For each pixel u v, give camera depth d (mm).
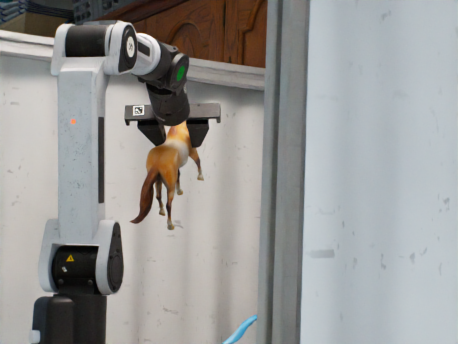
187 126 1994
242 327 1663
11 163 2456
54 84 2492
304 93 1038
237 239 2685
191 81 2649
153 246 2583
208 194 2638
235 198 2688
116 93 2555
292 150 1017
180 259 2601
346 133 1013
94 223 1572
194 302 2617
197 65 2587
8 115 2458
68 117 1575
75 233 1576
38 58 2449
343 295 999
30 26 5026
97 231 1574
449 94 1067
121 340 2506
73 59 1604
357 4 1034
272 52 1048
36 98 2477
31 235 2446
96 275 1556
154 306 2574
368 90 1038
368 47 1040
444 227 1055
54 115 2487
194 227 2633
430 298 1050
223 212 2651
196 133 2025
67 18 5140
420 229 1057
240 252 2683
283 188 1014
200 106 1989
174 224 2600
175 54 1855
